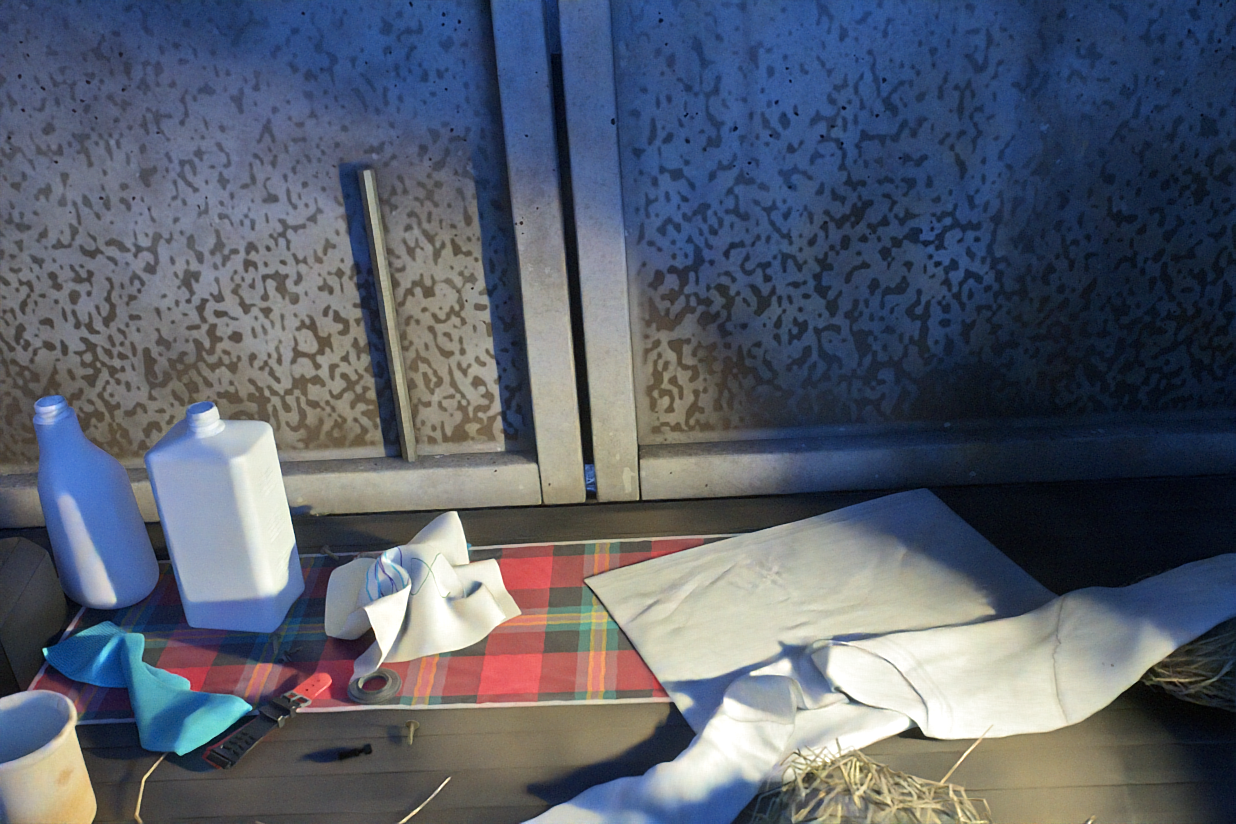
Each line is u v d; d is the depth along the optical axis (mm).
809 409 1308
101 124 1181
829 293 1249
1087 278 1239
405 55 1149
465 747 1002
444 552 1177
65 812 920
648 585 1172
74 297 1261
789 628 1103
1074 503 1260
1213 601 999
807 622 1109
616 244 1197
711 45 1142
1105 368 1283
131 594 1179
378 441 1331
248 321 1271
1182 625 989
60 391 1309
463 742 1008
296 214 1219
